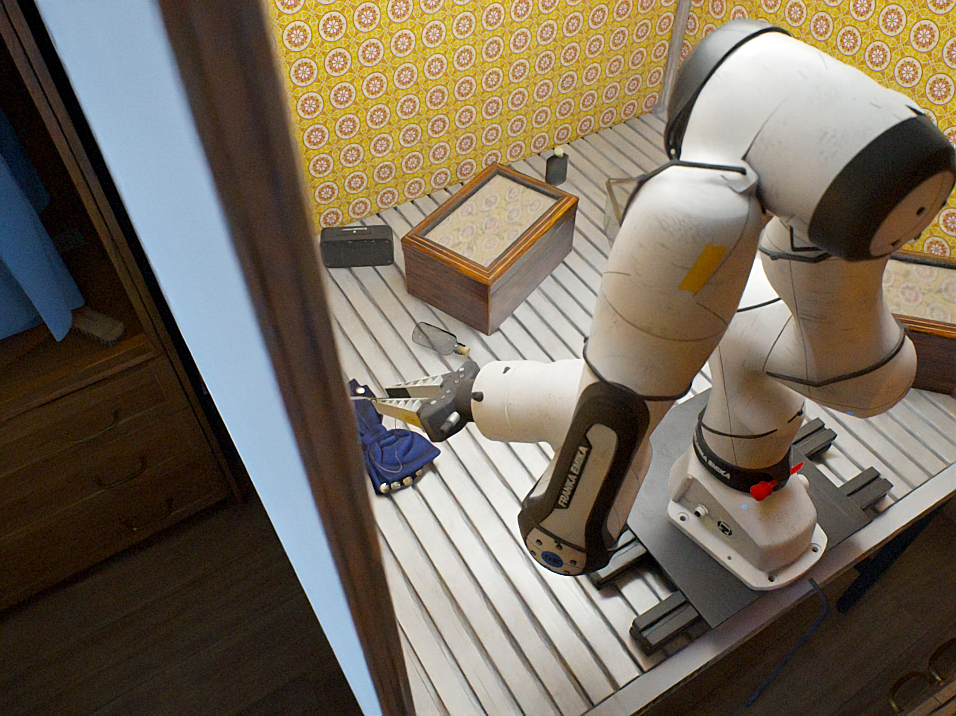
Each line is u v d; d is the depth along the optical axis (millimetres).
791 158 521
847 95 510
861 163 491
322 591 580
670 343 600
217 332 424
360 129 1426
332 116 1377
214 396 1093
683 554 1036
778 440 914
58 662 1886
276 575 2030
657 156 1703
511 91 1556
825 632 1924
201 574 2033
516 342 1348
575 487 691
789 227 658
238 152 201
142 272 2164
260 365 278
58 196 1894
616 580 1061
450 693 966
